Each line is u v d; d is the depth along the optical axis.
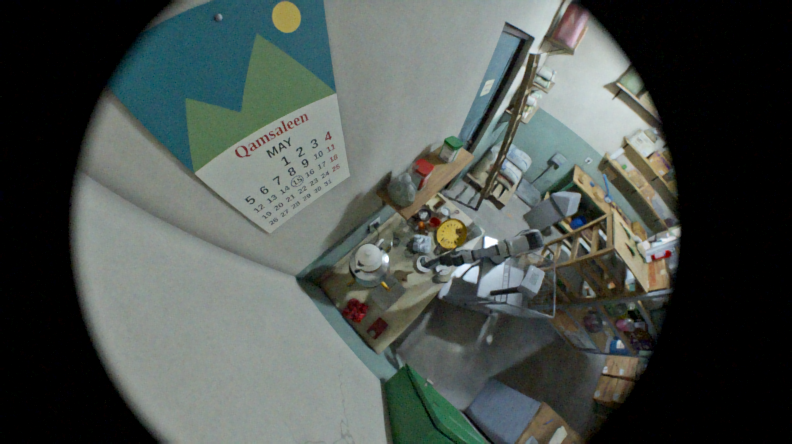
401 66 0.327
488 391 1.264
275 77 0.191
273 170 0.310
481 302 1.328
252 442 0.091
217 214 0.276
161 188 0.166
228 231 0.322
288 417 0.154
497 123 1.680
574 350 1.312
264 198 0.339
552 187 2.259
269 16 0.121
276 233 0.454
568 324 1.307
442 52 0.360
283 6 0.120
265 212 0.367
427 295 1.022
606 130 1.162
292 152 0.314
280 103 0.227
